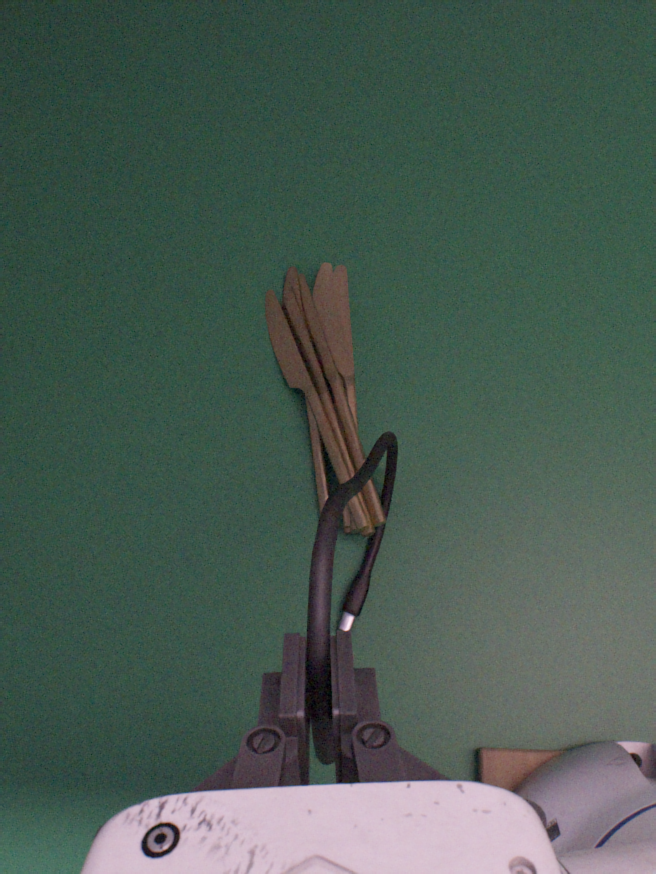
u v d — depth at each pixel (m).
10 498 0.542
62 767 0.470
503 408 0.554
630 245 0.606
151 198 0.645
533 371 0.565
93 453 0.553
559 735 0.466
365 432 0.551
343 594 0.505
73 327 0.597
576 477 0.531
